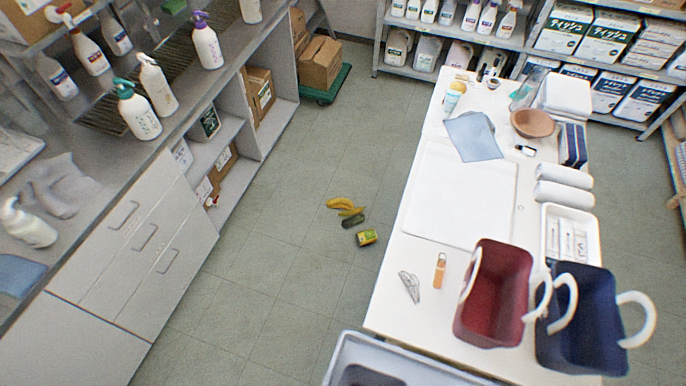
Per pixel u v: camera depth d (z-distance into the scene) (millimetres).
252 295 1816
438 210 1189
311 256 1947
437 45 2708
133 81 1483
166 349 1661
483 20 2281
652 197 2224
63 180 1158
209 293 1818
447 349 945
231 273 1881
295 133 2477
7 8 994
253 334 1708
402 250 1108
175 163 1390
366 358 901
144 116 1206
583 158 1248
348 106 2647
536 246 1126
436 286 1038
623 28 2015
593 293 945
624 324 1771
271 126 2376
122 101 1158
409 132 2506
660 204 2195
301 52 2576
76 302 1122
